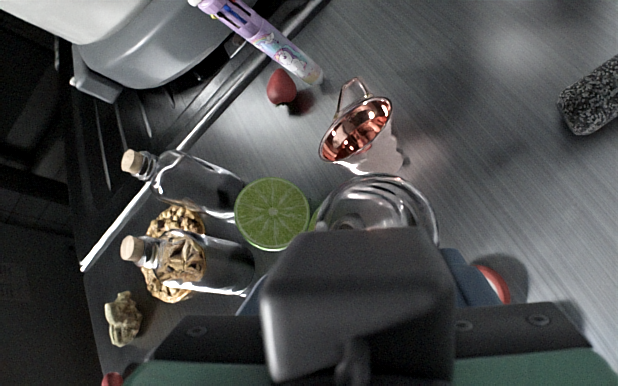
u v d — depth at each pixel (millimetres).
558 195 219
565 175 219
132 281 414
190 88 445
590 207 208
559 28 238
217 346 75
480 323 75
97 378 1755
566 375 54
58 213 2064
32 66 2625
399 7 311
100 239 464
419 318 52
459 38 276
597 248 201
